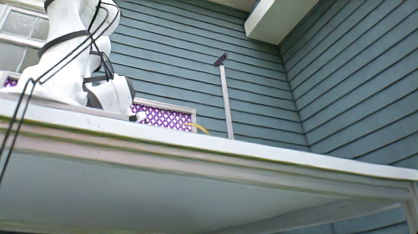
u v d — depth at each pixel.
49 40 0.604
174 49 2.596
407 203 0.550
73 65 0.570
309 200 0.708
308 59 2.599
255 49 2.951
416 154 1.582
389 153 1.737
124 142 0.417
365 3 2.111
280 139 2.356
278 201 0.729
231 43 2.887
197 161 0.445
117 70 2.260
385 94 1.835
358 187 0.519
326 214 0.738
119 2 2.736
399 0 1.851
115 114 0.441
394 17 1.867
